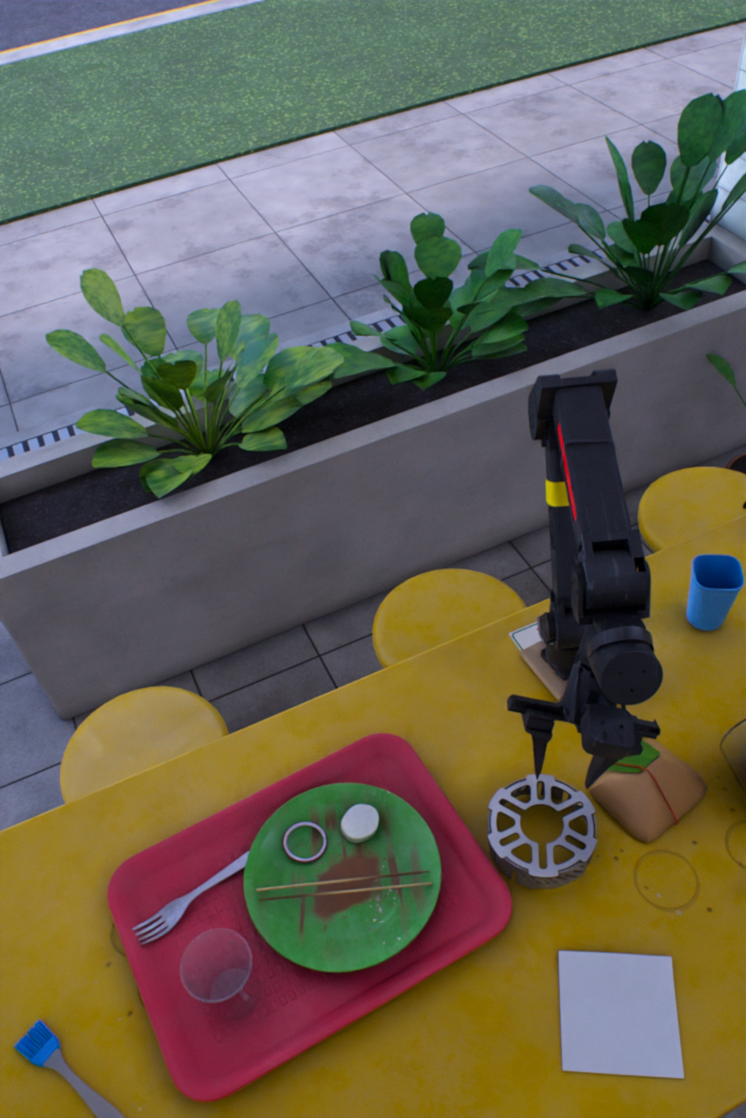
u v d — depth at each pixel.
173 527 1.918
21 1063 0.964
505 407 2.098
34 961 1.038
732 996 0.947
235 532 2.003
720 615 1.233
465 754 1.172
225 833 1.118
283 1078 0.933
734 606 1.292
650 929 1.002
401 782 1.146
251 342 2.056
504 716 1.205
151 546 1.927
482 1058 0.930
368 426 2.033
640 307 2.333
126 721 1.620
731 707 1.182
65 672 2.067
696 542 1.380
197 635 2.171
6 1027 0.991
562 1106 0.893
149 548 1.929
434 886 1.028
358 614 2.319
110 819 1.154
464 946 0.985
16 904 1.087
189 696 1.642
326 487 2.028
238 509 1.962
